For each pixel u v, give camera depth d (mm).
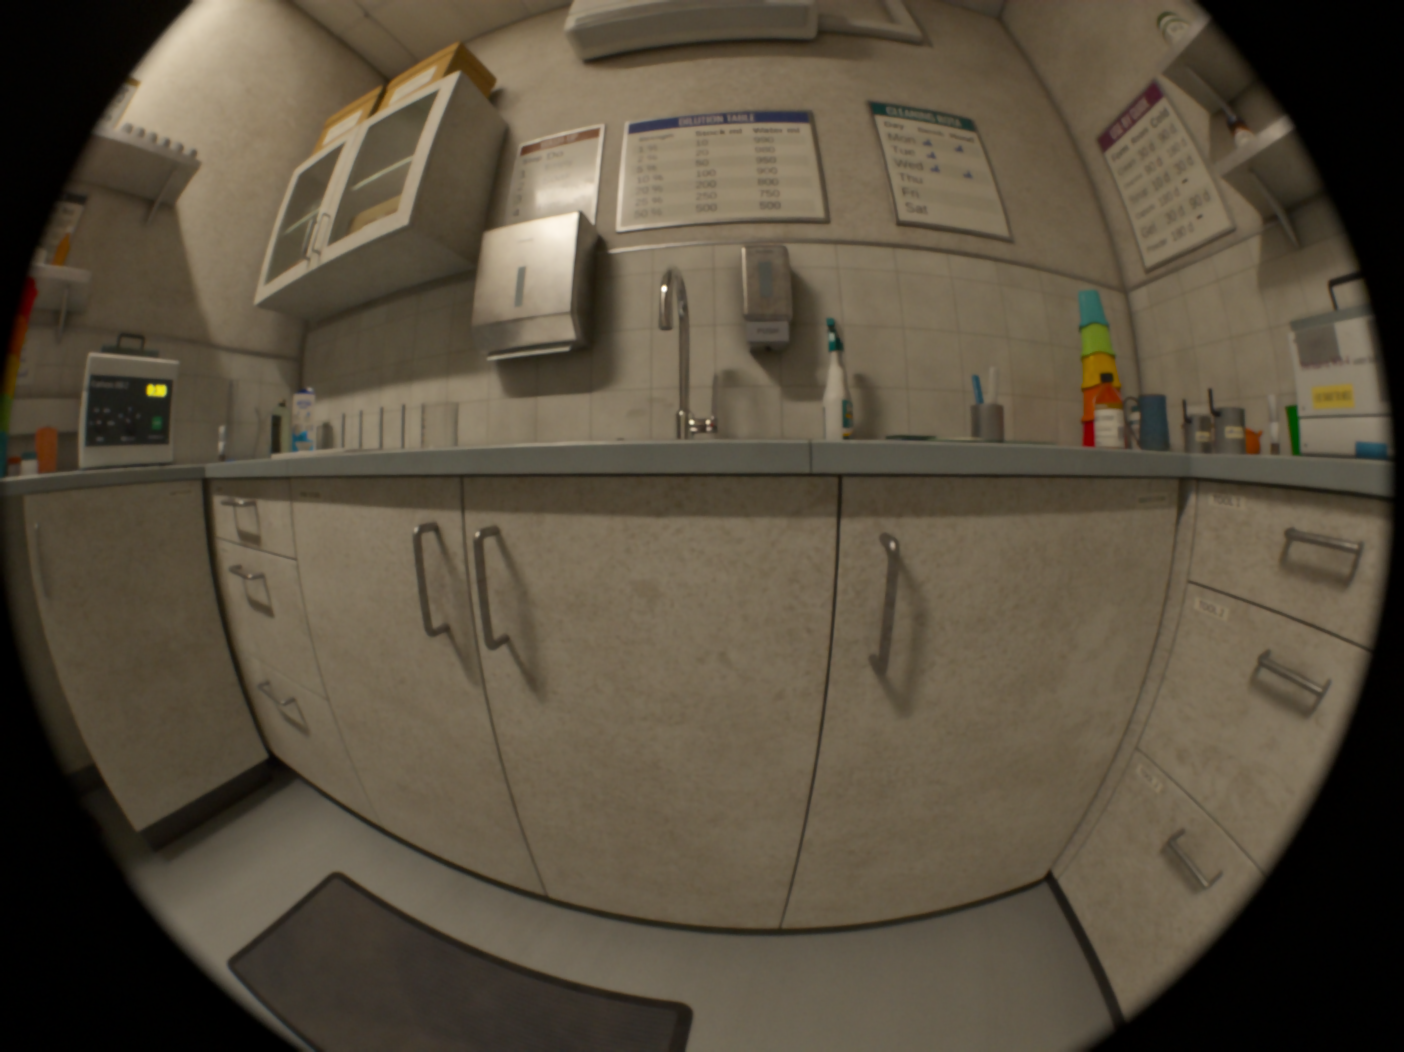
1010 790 377
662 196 984
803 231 949
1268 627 136
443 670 473
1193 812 140
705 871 441
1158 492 333
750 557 411
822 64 892
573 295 897
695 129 959
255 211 776
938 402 920
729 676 420
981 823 384
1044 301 853
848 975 355
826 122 913
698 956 443
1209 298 448
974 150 844
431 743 489
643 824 447
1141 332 763
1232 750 127
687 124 960
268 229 871
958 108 840
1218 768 137
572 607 439
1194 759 190
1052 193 818
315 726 547
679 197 978
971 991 218
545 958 401
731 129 945
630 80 979
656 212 989
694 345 994
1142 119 399
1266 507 168
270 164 745
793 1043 215
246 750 521
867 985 319
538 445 413
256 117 551
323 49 637
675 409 1008
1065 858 353
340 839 531
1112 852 253
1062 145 782
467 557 461
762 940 476
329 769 556
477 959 352
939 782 392
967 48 791
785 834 422
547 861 479
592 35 843
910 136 873
